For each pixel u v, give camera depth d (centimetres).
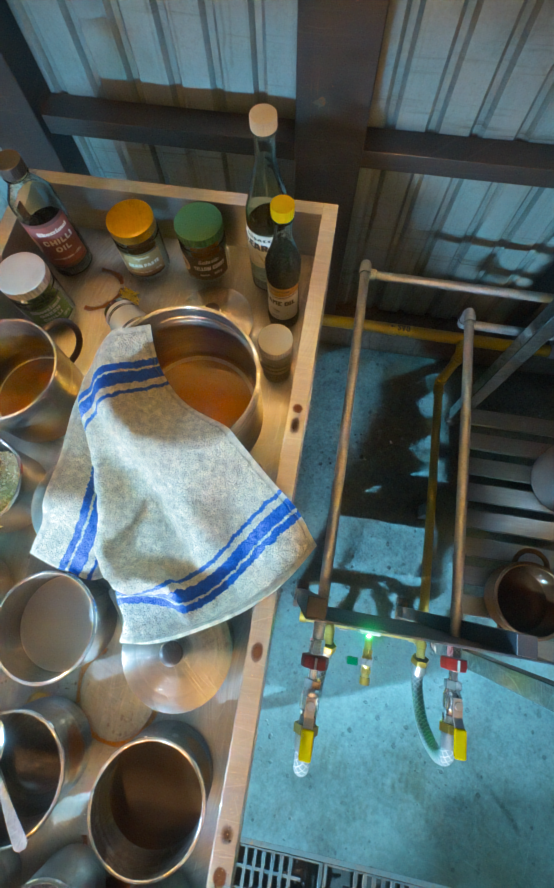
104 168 113.1
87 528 54.3
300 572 135.6
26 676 52.3
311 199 100.2
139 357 58.8
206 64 85.5
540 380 152.7
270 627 51.4
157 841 50.1
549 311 89.0
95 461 55.7
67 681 58.8
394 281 102.9
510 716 122.5
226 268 76.0
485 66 78.1
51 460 68.2
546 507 122.6
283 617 131.8
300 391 60.3
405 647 128.4
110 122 93.1
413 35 76.4
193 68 86.6
